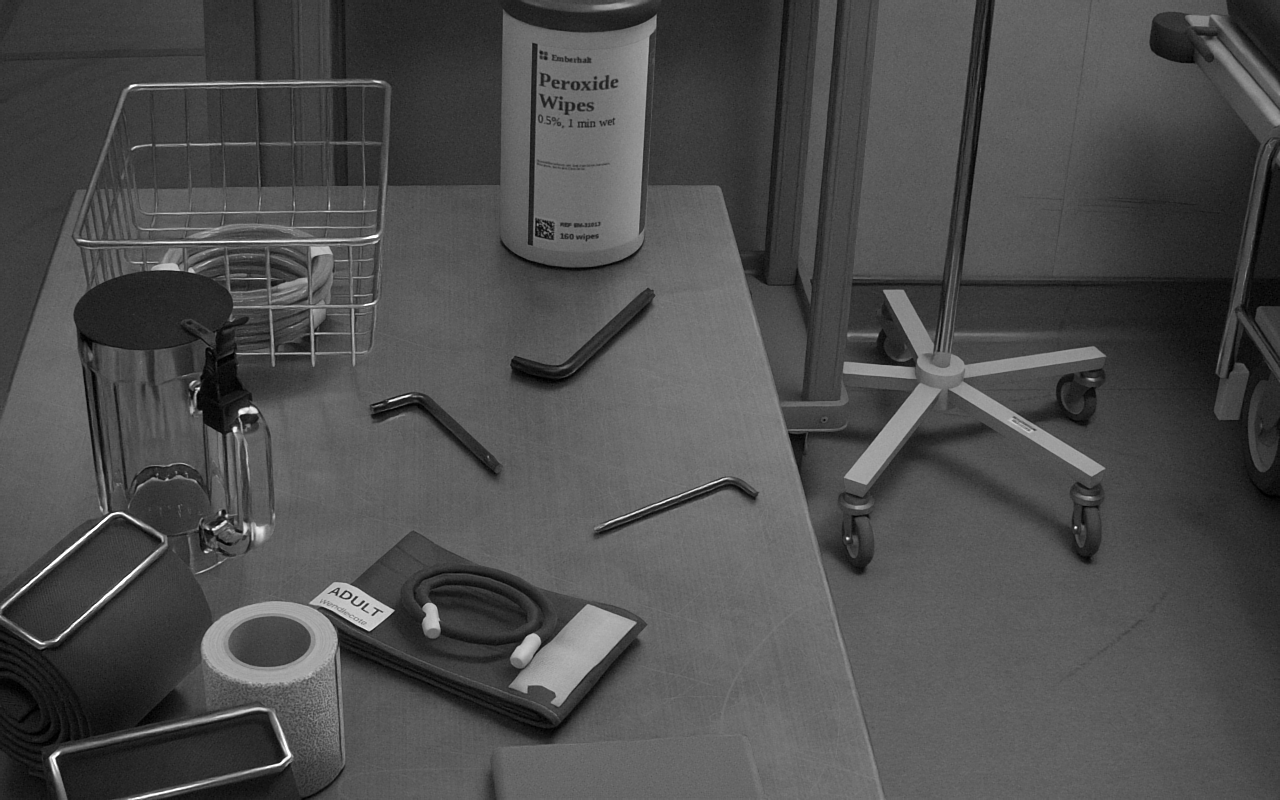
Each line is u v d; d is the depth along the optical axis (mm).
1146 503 2906
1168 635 2643
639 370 1372
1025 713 2499
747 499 1250
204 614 1035
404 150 3043
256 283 1449
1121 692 2540
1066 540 2819
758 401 1346
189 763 886
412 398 1319
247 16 2899
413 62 2973
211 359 1072
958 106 3090
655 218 1563
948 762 2417
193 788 872
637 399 1341
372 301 1406
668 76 3023
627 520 1220
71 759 881
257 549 1180
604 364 1376
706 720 1073
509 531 1209
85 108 3895
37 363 1343
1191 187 3196
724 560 1195
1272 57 2655
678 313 1440
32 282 3298
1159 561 2785
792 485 1265
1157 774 2408
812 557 1202
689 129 3070
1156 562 2783
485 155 3060
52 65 4075
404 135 3031
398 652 1094
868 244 3197
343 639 1107
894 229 3188
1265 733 2477
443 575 1132
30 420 1283
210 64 2930
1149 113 3123
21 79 4011
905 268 3225
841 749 1058
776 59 3024
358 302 1428
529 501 1236
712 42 3001
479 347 1387
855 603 2677
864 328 3266
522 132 1447
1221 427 3092
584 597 1159
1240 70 2723
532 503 1235
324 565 1171
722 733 1065
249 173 3025
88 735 969
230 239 1288
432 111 3016
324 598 1122
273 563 1170
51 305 1409
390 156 3046
